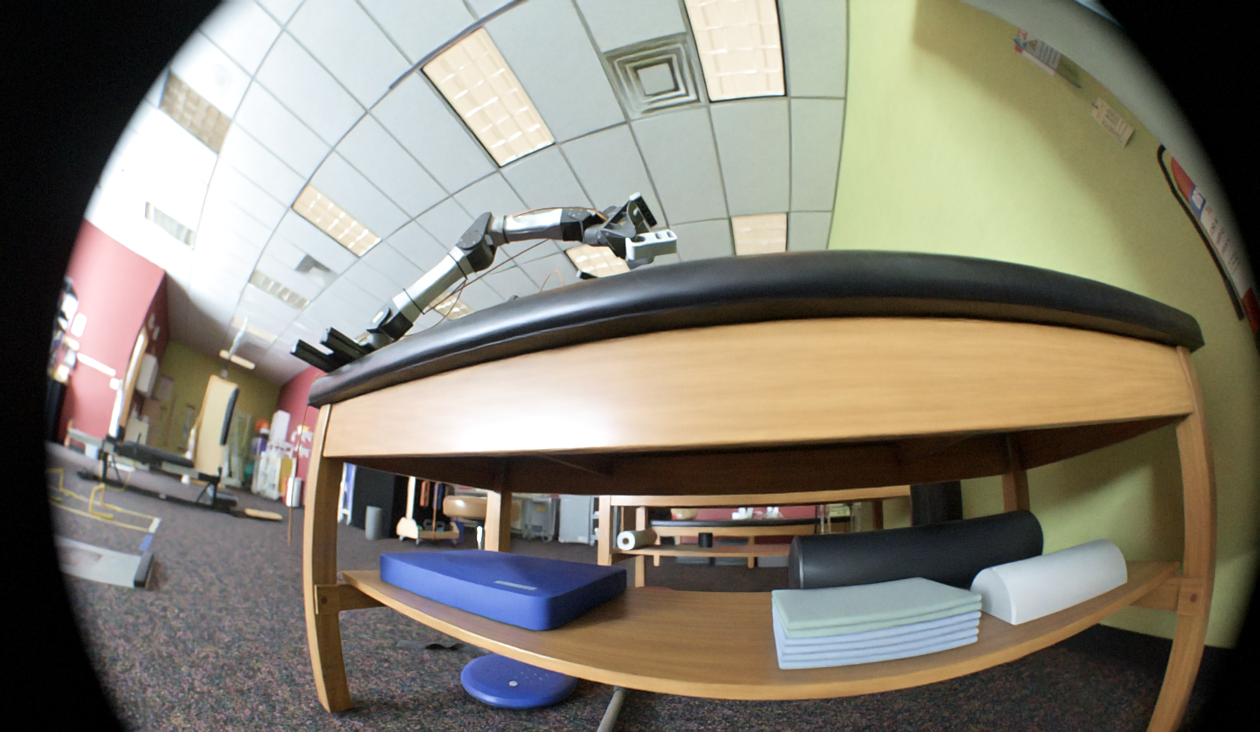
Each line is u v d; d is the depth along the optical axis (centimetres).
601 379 32.7
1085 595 20.4
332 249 253.8
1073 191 30.3
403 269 323.4
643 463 98.6
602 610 60.2
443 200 240.7
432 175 209.2
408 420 40.3
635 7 98.7
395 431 40.8
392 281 340.9
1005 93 33.6
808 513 436.3
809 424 26.4
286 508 352.5
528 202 263.1
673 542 678.1
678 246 332.0
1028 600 25.8
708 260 28.3
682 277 28.1
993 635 25.5
